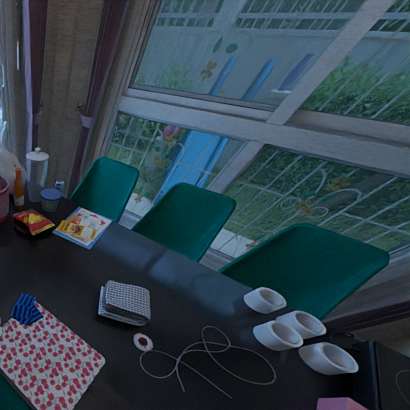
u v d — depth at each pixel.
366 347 0.588
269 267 1.006
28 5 1.116
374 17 0.793
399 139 0.933
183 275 0.809
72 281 0.778
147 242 0.930
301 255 0.911
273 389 0.556
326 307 0.870
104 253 0.879
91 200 1.463
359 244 0.791
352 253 0.811
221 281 0.794
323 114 1.025
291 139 1.093
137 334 0.646
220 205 1.014
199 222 1.108
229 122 1.208
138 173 1.164
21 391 0.540
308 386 0.563
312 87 0.965
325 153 1.047
